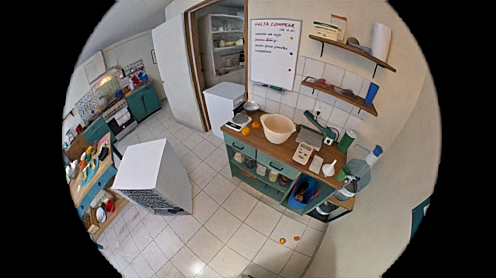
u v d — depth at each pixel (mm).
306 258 898
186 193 1307
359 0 249
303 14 551
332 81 739
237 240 1110
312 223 1215
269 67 959
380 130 657
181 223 1182
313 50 691
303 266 828
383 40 280
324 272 516
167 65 1614
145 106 2600
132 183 705
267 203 1452
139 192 746
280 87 1001
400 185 364
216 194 1524
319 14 493
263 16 698
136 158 893
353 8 322
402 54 266
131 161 860
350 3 309
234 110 1686
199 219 1257
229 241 1095
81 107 1021
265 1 598
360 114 722
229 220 1284
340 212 1030
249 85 1199
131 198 802
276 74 965
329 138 893
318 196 1067
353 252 433
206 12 1568
